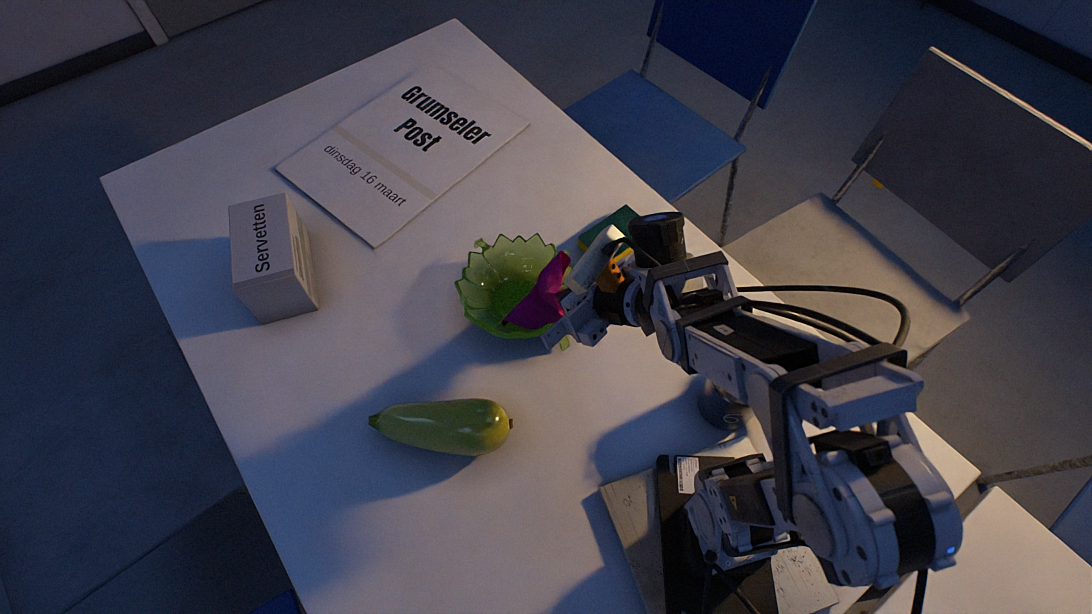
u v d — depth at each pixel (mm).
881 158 1258
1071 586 703
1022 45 2328
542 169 1079
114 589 1418
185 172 1103
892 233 1892
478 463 800
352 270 974
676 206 1979
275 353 898
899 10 2493
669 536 721
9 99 2348
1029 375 1627
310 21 2587
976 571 714
